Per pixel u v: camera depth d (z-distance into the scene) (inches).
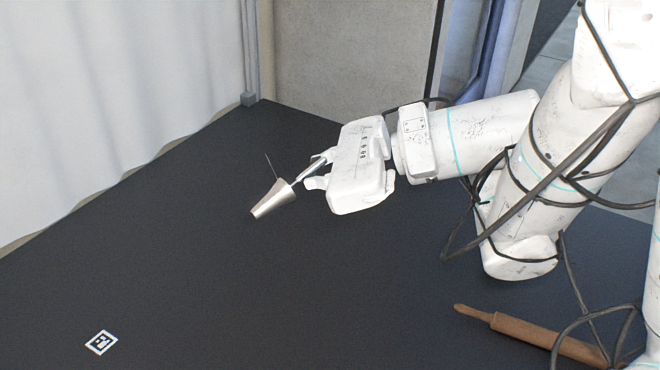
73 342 41.44
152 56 56.98
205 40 63.07
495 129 27.90
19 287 45.56
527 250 27.48
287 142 64.86
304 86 88.86
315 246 50.80
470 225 54.00
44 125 48.28
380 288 46.93
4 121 44.73
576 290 25.60
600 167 21.62
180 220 53.02
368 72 81.18
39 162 48.70
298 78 88.65
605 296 47.14
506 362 41.42
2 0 41.76
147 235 51.16
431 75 57.06
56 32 46.23
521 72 153.31
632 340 43.50
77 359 40.27
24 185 48.25
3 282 45.93
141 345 41.44
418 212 55.32
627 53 16.12
